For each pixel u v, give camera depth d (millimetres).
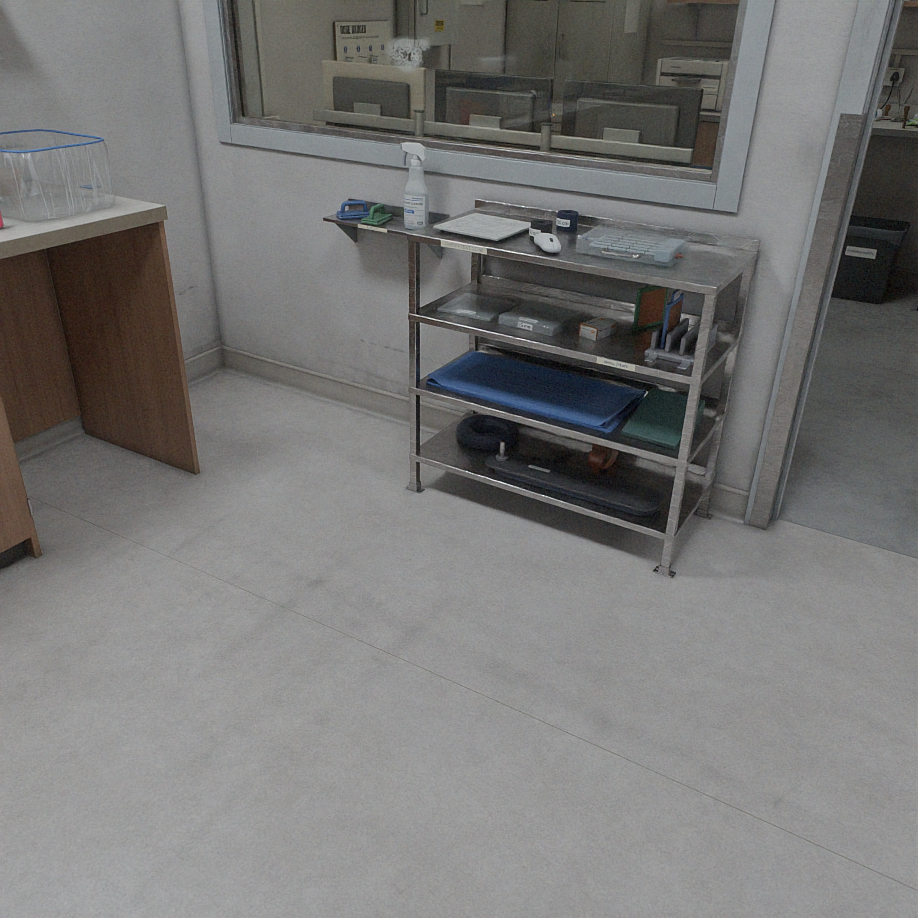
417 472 2832
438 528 2669
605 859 1666
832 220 2252
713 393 2625
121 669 2093
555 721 1974
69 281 2849
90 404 3076
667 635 2249
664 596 2395
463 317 2552
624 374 2754
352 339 3289
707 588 2432
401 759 1867
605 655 2175
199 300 3513
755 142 2284
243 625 2244
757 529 2709
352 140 2916
